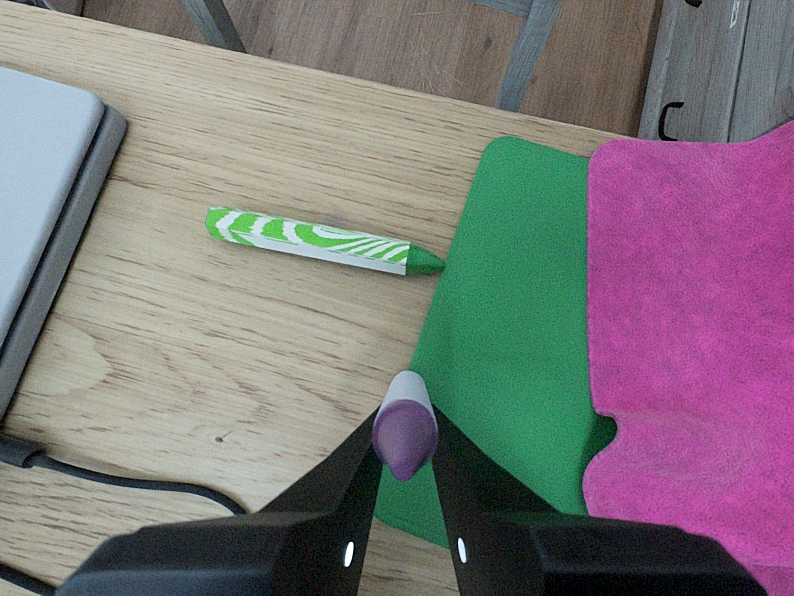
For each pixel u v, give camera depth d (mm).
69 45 180
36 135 153
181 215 166
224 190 167
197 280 162
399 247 145
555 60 993
